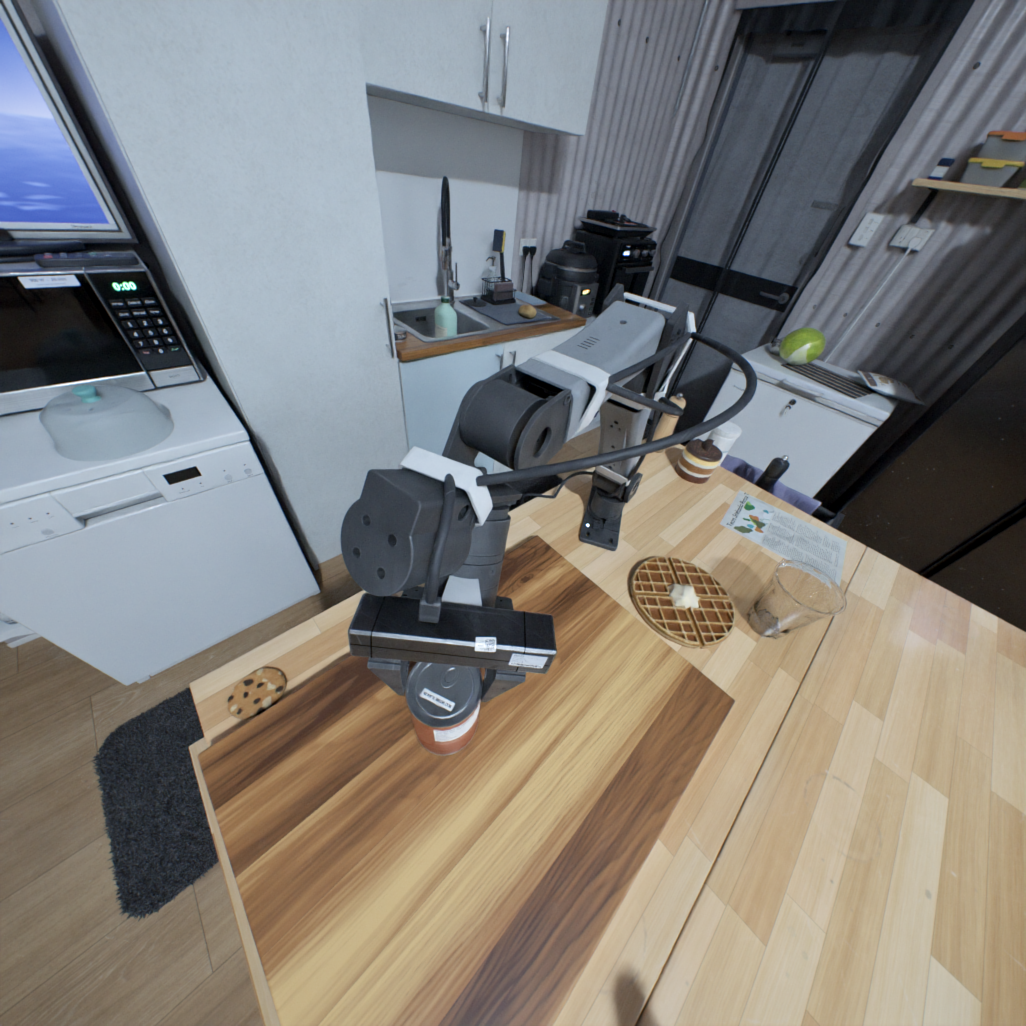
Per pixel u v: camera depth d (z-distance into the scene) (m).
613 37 1.619
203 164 0.754
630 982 0.328
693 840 0.404
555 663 0.499
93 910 0.886
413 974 0.299
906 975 0.350
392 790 0.381
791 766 0.469
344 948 0.304
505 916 0.327
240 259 0.873
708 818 0.420
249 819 0.353
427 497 0.201
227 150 0.764
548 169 1.774
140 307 0.899
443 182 1.339
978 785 0.478
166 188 0.740
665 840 0.401
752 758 0.470
